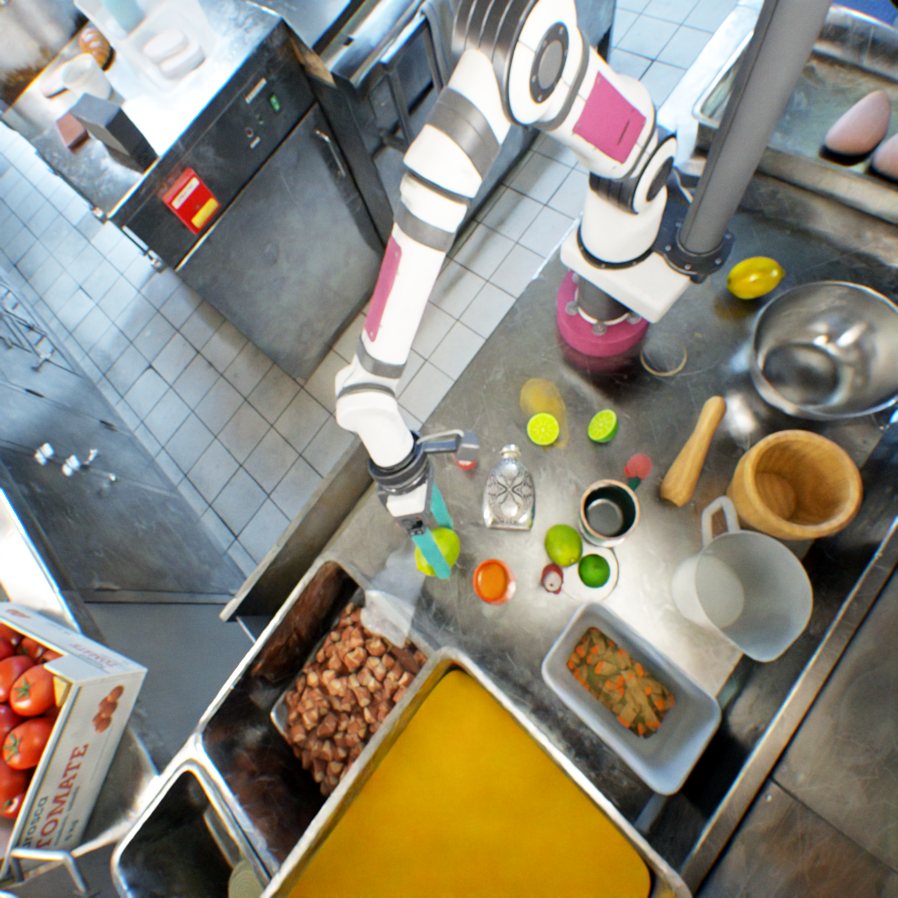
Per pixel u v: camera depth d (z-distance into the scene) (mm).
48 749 677
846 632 489
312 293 1700
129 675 787
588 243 615
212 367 2201
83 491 1349
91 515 1278
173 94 1157
